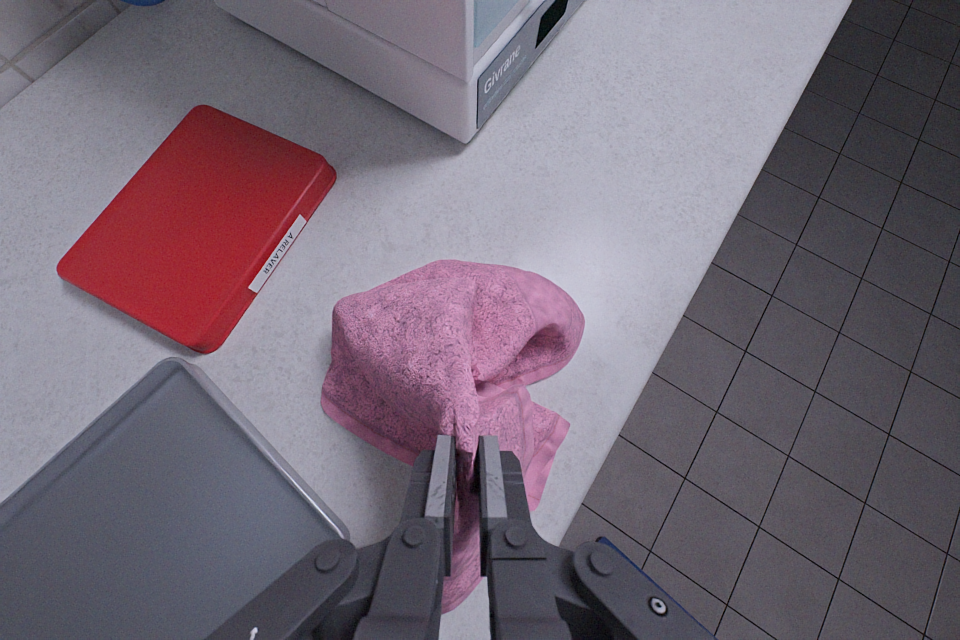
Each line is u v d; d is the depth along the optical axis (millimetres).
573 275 267
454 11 193
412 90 267
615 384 245
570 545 1014
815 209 1296
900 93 1434
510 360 196
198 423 237
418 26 215
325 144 300
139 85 319
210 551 217
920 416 1101
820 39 327
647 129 302
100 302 264
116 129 306
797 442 1083
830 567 994
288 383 247
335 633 73
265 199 266
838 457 1071
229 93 315
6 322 260
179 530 220
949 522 1022
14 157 299
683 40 328
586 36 330
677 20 335
